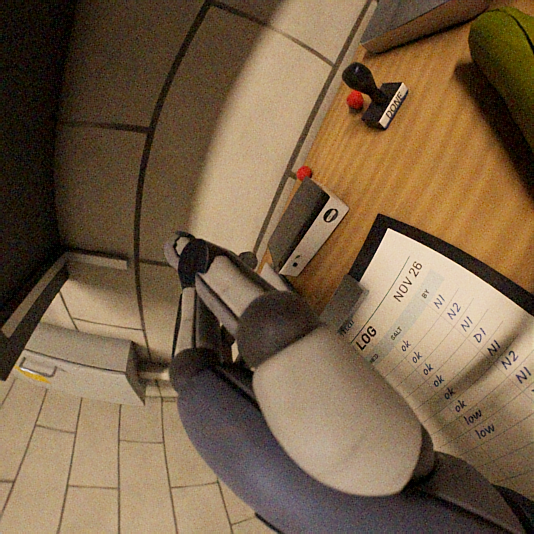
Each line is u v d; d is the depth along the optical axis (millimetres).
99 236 224
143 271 294
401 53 81
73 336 290
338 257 181
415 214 108
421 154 98
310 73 171
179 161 212
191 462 470
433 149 87
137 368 431
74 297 260
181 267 56
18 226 88
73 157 136
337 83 187
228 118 196
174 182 228
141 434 478
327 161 211
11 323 72
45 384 246
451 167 77
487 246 58
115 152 166
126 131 156
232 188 263
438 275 87
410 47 69
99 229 218
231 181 255
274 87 180
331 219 174
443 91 62
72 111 96
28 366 182
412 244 107
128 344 376
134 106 138
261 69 157
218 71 146
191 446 539
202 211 270
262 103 193
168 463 422
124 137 160
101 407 468
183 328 53
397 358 103
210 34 102
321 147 226
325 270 196
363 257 149
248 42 123
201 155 218
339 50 144
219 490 392
